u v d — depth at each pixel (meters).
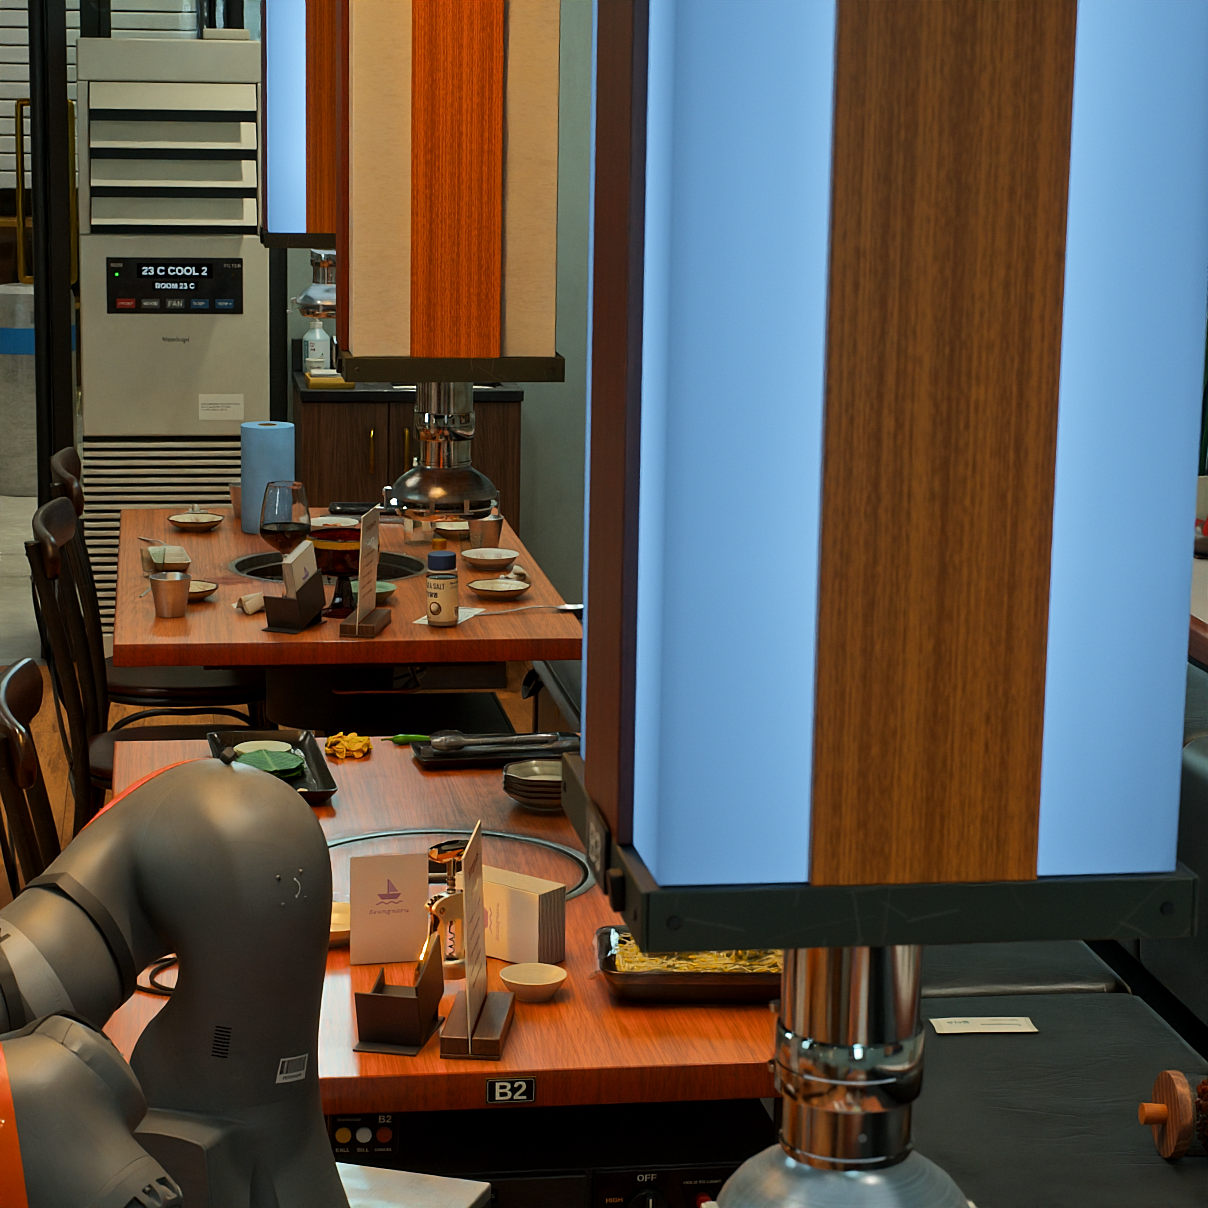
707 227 1.258
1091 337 1.294
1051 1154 3.514
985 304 1.275
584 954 3.367
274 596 5.465
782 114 1.254
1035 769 1.320
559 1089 2.995
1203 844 3.971
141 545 5.979
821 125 1.257
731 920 1.311
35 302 8.145
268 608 5.149
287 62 5.467
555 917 3.318
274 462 6.100
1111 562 1.316
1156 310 1.296
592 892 3.611
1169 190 1.287
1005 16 1.252
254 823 2.509
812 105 1.255
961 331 1.276
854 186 1.256
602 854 1.394
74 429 11.348
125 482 7.885
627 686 1.363
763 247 1.264
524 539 8.441
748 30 1.245
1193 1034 4.191
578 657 5.144
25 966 2.425
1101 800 1.337
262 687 6.002
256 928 2.497
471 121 3.389
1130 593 1.320
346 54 3.427
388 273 3.417
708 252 1.260
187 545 5.988
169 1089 2.554
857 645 1.296
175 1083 2.550
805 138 1.257
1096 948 4.620
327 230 5.530
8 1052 2.038
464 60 3.374
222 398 7.881
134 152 7.774
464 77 3.378
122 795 2.595
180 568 5.686
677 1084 3.014
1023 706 1.314
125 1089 2.055
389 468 7.874
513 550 5.999
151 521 6.272
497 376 3.450
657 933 1.307
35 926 2.450
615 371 1.362
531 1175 3.069
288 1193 2.576
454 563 5.194
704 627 1.292
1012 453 1.290
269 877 2.497
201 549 5.945
